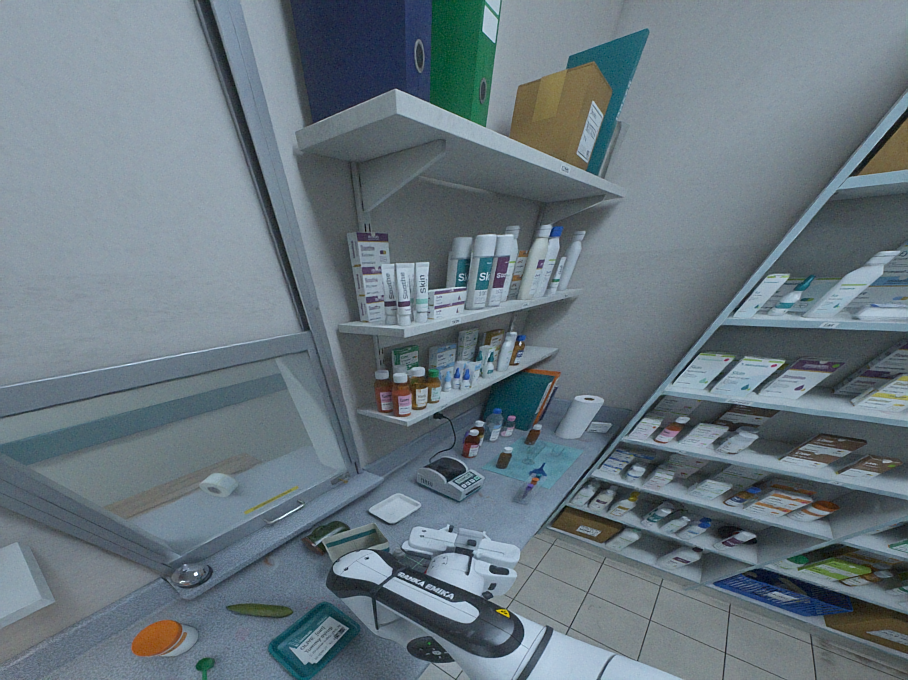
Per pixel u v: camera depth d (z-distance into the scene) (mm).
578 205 815
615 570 1621
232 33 295
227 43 297
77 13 251
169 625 579
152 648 544
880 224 663
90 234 322
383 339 682
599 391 1269
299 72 363
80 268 330
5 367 333
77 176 296
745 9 587
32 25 242
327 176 445
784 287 756
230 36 295
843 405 780
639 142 765
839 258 721
